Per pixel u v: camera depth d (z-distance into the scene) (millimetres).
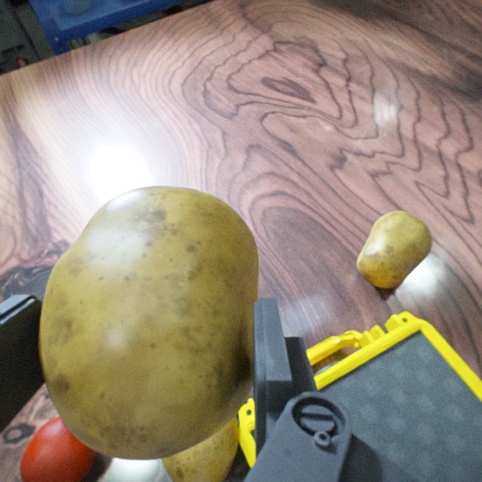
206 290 95
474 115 541
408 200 462
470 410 265
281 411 66
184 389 83
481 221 432
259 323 87
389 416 269
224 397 92
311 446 53
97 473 321
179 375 82
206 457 242
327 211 465
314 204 474
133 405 79
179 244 100
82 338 84
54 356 88
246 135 569
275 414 66
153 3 864
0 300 437
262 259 433
